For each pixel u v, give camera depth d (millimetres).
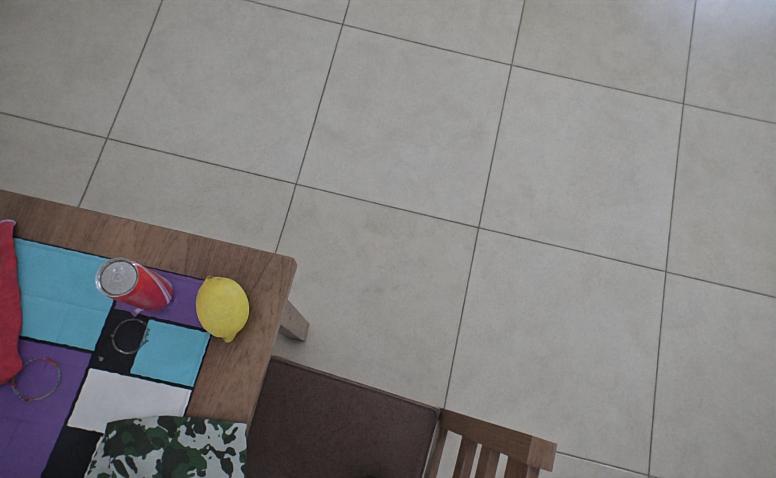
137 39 1852
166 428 839
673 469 1605
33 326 878
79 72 1808
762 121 1923
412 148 1816
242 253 929
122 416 851
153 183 1727
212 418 859
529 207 1787
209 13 1896
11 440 834
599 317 1707
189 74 1832
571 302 1713
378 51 1902
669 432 1631
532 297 1709
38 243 912
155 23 1872
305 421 1151
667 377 1672
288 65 1865
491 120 1861
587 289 1728
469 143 1834
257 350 889
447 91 1879
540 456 733
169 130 1776
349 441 1145
